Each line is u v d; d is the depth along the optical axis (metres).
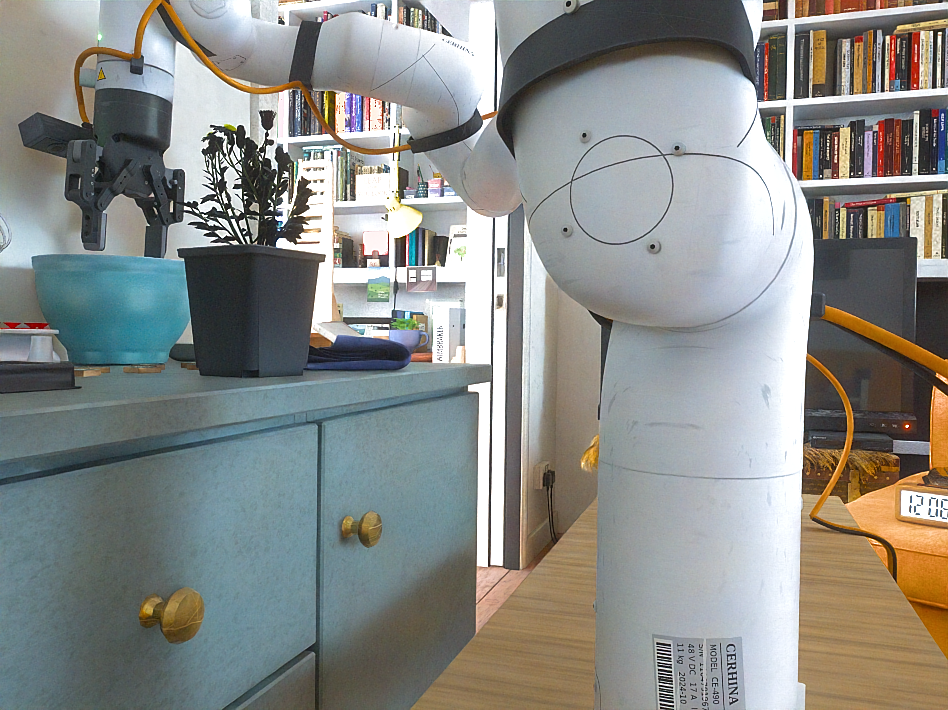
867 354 2.734
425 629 0.823
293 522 0.574
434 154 0.970
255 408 0.502
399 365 0.764
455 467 0.902
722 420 0.341
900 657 0.539
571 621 0.599
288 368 0.634
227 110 1.184
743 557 0.341
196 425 0.447
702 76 0.273
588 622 0.597
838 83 3.041
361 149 0.947
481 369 0.945
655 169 0.276
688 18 0.268
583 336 3.345
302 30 0.905
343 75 0.856
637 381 0.368
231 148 0.606
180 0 0.794
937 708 0.464
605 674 0.374
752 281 0.310
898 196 2.977
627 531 0.360
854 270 2.744
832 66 3.239
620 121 0.281
